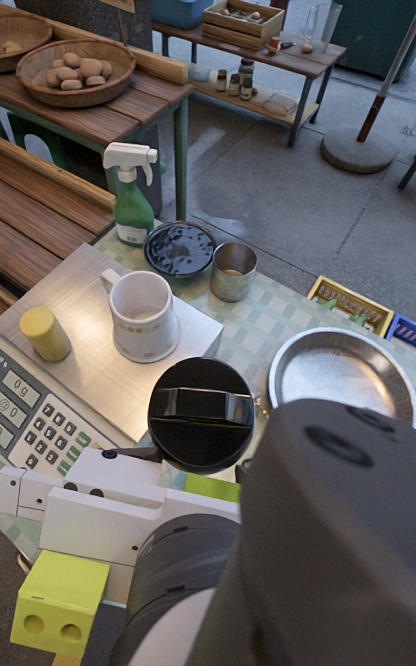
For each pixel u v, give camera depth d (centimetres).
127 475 16.5
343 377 58.2
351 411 5.9
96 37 95.5
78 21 102.0
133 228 69.4
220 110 250.9
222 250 64.9
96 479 15.5
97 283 57.1
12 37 104.8
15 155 101.4
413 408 52.2
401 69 263.0
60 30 100.2
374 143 213.4
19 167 102.8
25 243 85.9
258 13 206.5
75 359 49.8
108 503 14.3
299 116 207.9
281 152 222.7
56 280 57.5
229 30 202.3
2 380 50.8
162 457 20.6
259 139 230.7
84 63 84.7
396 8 241.8
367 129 206.4
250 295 67.6
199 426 17.6
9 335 51.9
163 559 12.0
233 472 50.5
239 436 17.3
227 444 17.2
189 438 17.4
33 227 89.1
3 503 16.4
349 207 194.3
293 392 56.8
